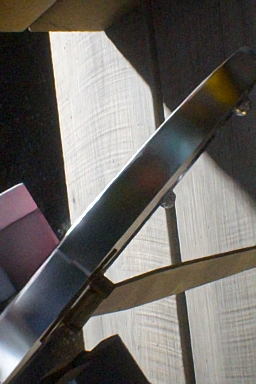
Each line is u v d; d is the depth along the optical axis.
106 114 0.557
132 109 0.525
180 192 0.484
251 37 0.415
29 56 2.601
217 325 0.463
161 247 0.509
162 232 0.506
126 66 0.527
